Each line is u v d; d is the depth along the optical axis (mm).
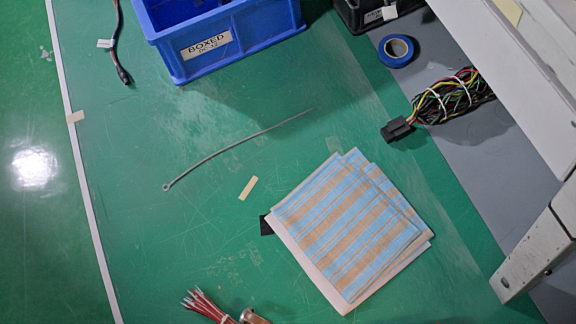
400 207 818
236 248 793
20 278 1493
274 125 910
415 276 762
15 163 1721
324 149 882
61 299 1460
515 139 883
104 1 1086
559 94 429
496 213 812
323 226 800
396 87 947
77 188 1670
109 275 770
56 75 1926
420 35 1013
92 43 1024
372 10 980
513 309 728
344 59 985
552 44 417
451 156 869
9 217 1608
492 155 868
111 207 833
